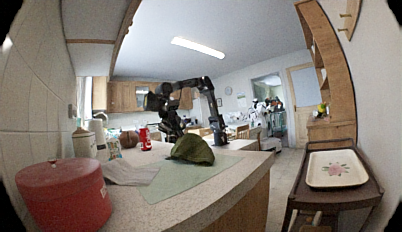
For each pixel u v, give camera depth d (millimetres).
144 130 620
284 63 2875
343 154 451
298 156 2208
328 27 552
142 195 194
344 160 396
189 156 372
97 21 300
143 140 612
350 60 451
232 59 3125
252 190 254
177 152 379
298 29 1686
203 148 382
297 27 1632
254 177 263
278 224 771
